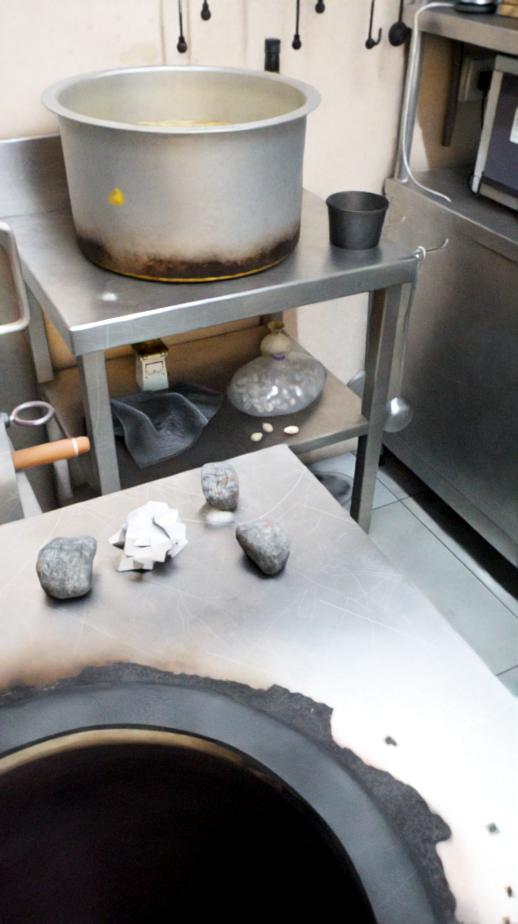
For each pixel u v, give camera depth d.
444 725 0.629
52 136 1.493
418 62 1.723
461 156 2.005
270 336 1.808
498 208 1.741
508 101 1.586
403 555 2.068
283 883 0.945
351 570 0.765
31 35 1.414
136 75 1.466
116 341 1.222
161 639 0.692
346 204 1.482
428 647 0.691
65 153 1.294
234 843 0.942
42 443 1.890
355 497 1.771
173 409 1.556
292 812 0.819
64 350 1.781
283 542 0.754
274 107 1.457
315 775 0.580
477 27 1.515
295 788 0.574
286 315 2.022
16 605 0.722
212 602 0.728
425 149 1.942
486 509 1.904
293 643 0.691
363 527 1.814
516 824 0.566
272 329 1.785
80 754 0.686
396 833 0.550
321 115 1.761
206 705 0.626
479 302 1.730
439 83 1.859
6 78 1.432
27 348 1.737
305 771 0.582
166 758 0.755
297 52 1.657
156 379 1.695
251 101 1.486
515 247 1.586
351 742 0.615
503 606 1.931
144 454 1.514
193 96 1.512
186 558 0.774
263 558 0.748
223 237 1.265
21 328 0.747
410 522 2.173
